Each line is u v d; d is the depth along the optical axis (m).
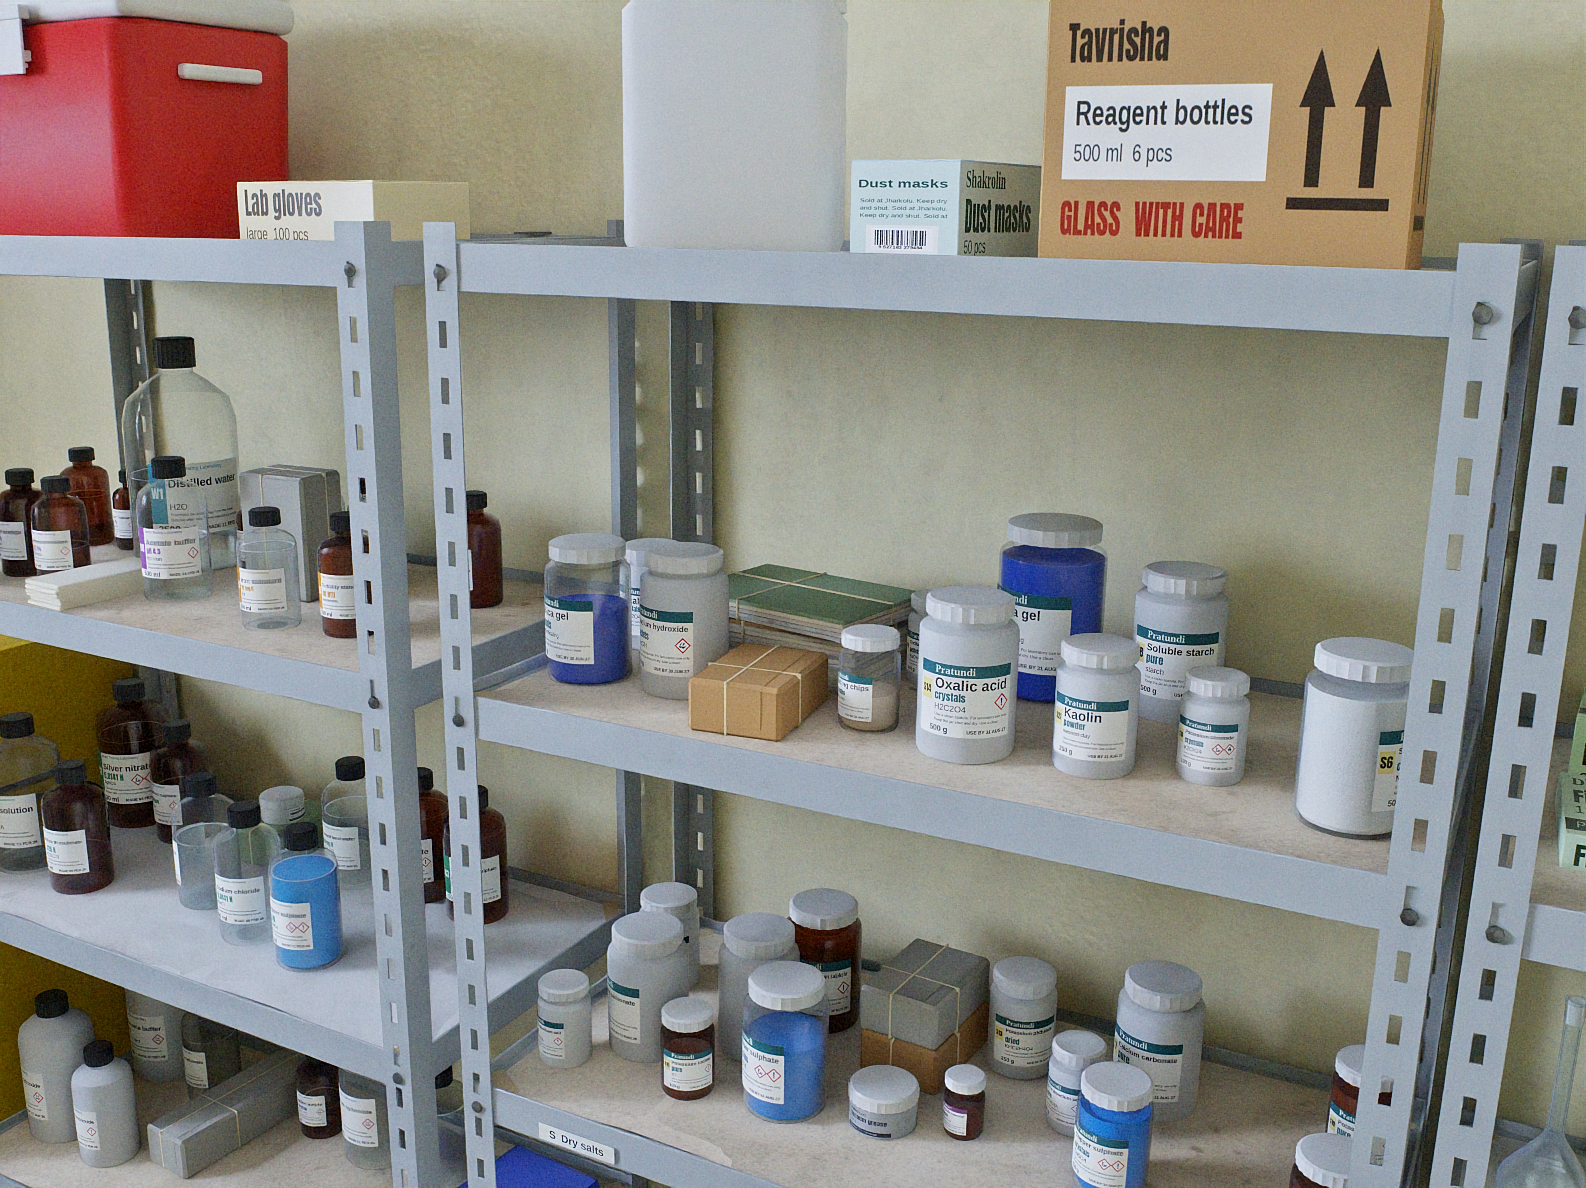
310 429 2.057
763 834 1.844
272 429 2.091
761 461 1.735
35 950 1.854
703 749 1.306
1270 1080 1.566
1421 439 1.398
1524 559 0.965
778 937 1.569
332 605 1.631
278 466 1.827
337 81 1.910
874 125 1.585
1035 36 1.487
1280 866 1.087
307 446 2.067
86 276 1.551
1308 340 1.427
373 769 1.499
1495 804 1.005
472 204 1.850
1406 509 1.417
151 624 1.687
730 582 1.593
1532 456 0.951
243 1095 2.134
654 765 1.335
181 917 1.895
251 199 1.597
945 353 1.602
